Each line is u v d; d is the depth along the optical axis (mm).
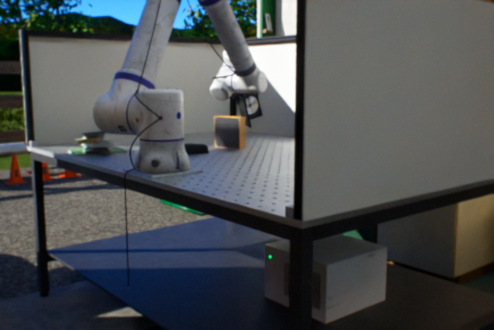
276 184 1792
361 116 1419
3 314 2677
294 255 1382
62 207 4868
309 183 1328
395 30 1464
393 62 1474
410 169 1581
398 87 1501
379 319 2068
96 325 2557
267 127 3348
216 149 2655
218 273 2554
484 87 1783
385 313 2120
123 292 2331
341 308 2077
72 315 2665
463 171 1763
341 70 1351
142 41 2106
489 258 3210
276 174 1975
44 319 2622
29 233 4061
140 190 1955
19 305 2783
